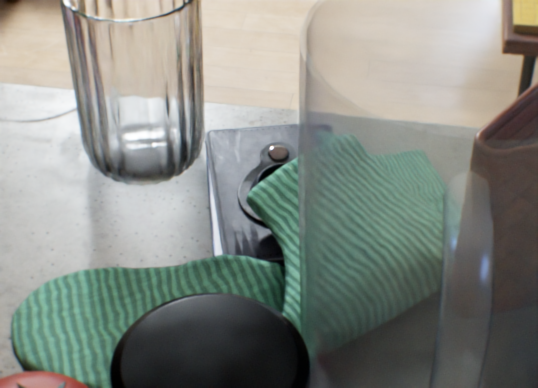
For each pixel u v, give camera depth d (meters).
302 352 0.343
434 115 2.034
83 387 0.378
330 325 0.432
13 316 0.460
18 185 0.533
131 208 0.519
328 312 0.433
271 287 0.450
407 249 0.459
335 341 0.434
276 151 0.508
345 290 0.441
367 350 0.447
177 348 0.343
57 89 0.600
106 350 0.442
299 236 0.457
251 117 0.578
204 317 0.354
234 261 0.453
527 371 0.438
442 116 2.031
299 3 2.370
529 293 0.460
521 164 0.408
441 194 0.521
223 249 0.463
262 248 0.463
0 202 0.522
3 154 0.553
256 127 0.533
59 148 0.557
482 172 0.408
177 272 0.467
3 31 2.276
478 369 0.439
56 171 0.542
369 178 0.490
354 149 0.499
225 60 2.186
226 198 0.490
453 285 0.455
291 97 2.081
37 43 2.238
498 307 0.460
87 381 0.429
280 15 2.329
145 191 0.529
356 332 0.441
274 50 2.216
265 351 0.342
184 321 0.352
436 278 0.459
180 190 0.530
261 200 0.466
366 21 2.308
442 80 2.128
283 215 0.463
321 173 0.480
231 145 0.521
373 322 0.445
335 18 2.318
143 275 0.475
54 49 2.219
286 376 0.334
